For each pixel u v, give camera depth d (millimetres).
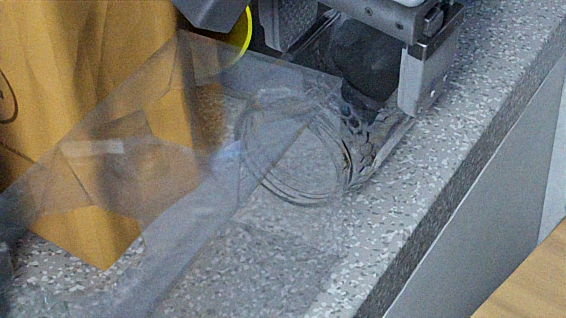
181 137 589
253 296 563
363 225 606
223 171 627
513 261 897
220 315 553
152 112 563
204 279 569
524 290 561
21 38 477
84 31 492
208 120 658
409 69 566
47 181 547
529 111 769
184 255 579
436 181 636
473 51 729
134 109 551
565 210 933
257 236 593
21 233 581
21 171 558
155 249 581
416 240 621
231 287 566
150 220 592
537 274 570
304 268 580
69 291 556
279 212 608
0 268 563
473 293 801
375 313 596
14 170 561
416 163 646
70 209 548
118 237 569
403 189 629
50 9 461
